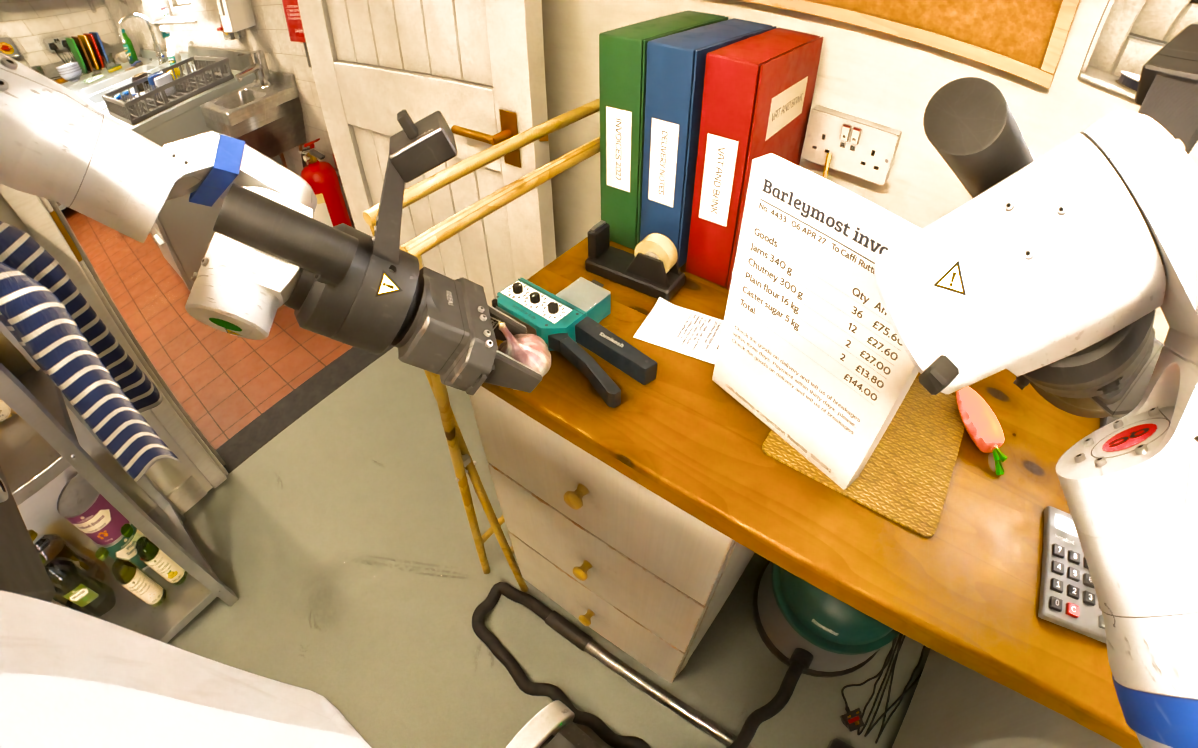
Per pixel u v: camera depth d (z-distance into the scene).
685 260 0.877
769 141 0.723
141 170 0.268
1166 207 0.121
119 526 1.120
